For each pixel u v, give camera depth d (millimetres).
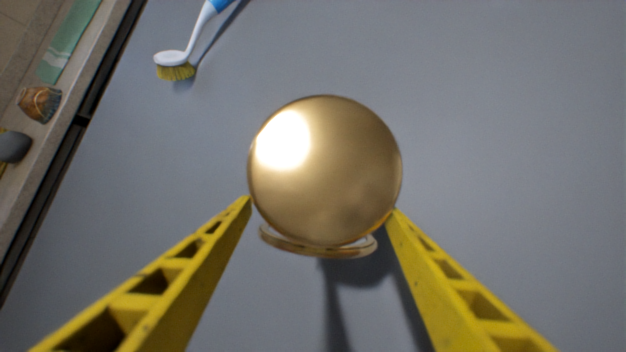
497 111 219
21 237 669
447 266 68
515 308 180
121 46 760
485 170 211
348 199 93
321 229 91
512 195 198
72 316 430
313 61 336
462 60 245
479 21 248
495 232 197
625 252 163
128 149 500
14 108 862
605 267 165
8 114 878
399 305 213
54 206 586
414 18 283
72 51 720
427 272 66
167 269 57
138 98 541
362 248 106
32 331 477
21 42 906
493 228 198
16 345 490
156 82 524
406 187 237
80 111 709
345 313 231
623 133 179
